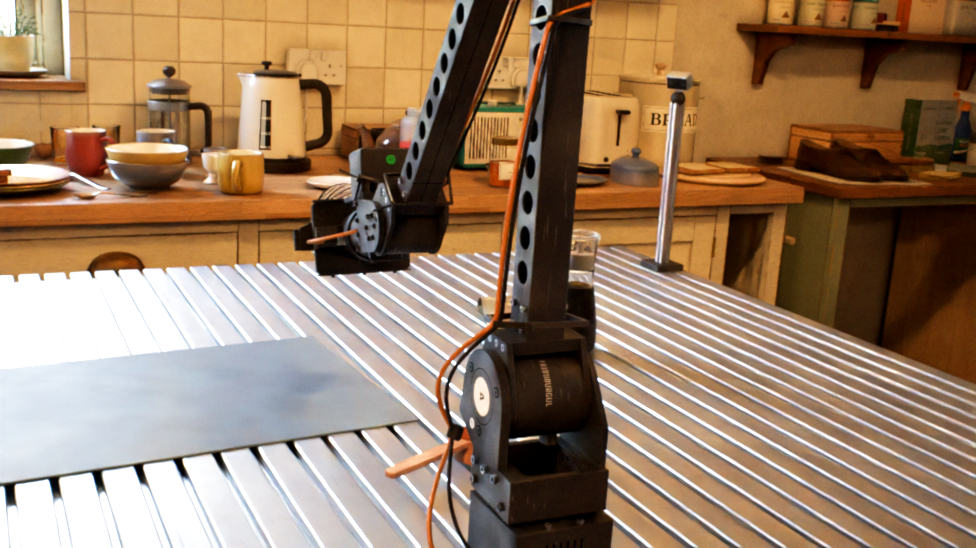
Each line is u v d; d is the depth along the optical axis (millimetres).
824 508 1044
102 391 1238
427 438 1161
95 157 2185
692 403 1315
